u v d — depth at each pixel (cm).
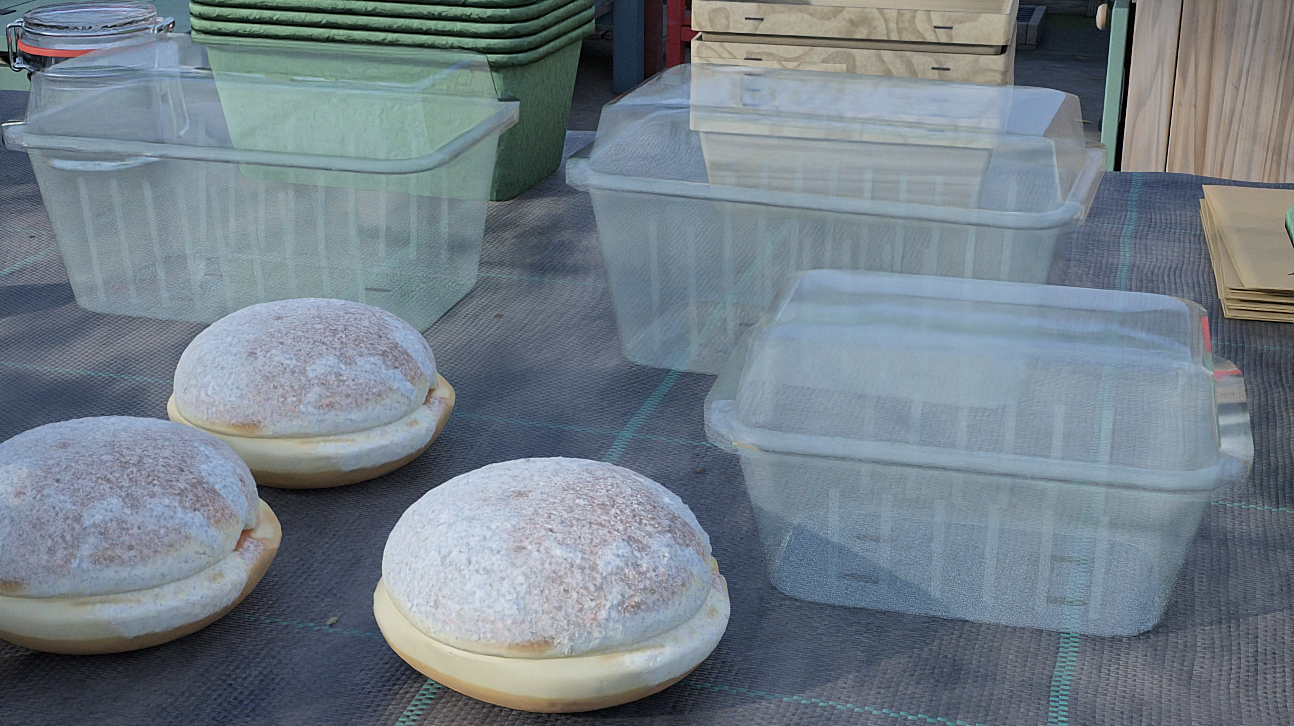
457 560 44.8
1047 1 587.5
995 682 47.5
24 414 64.1
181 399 57.5
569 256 81.6
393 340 59.1
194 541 47.9
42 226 85.5
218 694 46.7
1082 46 537.5
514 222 86.4
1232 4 201.8
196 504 48.4
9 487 47.8
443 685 47.2
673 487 58.7
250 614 50.7
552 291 77.0
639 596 44.6
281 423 56.2
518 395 65.9
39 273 79.0
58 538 46.6
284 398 56.3
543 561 44.4
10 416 64.0
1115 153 211.4
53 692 46.8
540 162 92.4
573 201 89.9
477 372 68.1
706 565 46.7
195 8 89.4
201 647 49.0
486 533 45.2
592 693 44.3
